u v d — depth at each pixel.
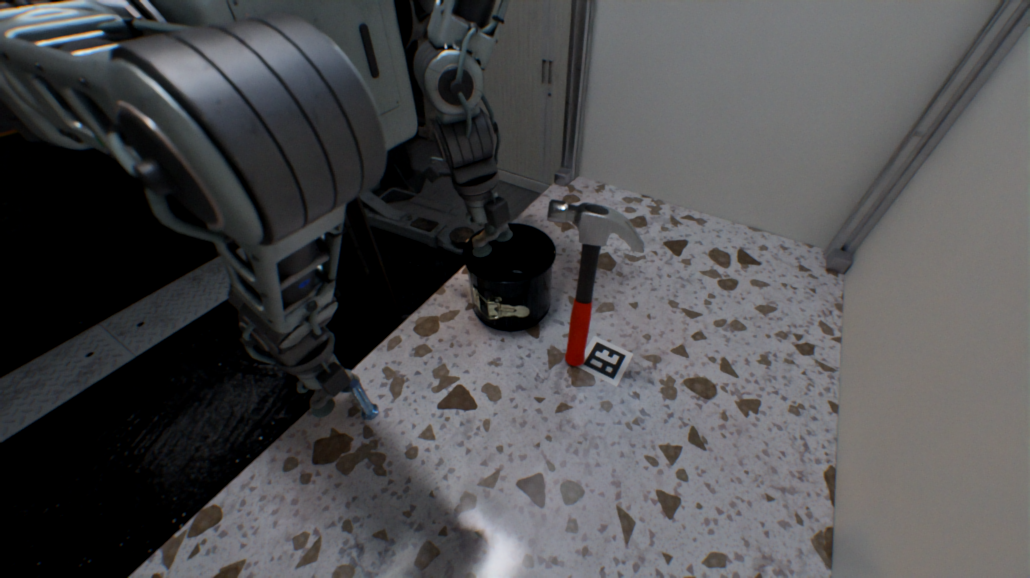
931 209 0.618
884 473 0.467
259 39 0.173
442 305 0.798
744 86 0.822
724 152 0.921
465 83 0.445
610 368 0.694
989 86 0.603
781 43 0.750
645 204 1.066
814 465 0.578
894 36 0.668
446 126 0.493
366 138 0.203
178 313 1.711
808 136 0.817
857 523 0.477
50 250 2.036
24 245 2.063
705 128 0.911
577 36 0.906
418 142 2.952
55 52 0.211
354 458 0.581
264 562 0.490
